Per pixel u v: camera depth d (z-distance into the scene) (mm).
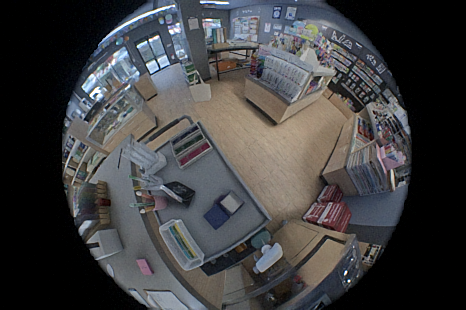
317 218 733
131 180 293
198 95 1691
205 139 410
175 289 115
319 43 548
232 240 265
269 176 1214
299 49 610
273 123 1567
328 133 1585
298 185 1158
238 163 1282
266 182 1182
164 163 357
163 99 1965
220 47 1408
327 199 842
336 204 642
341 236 254
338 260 146
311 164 1285
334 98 2034
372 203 320
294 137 1483
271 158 1318
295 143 1434
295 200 1076
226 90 2000
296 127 1580
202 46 1368
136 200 262
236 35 3301
